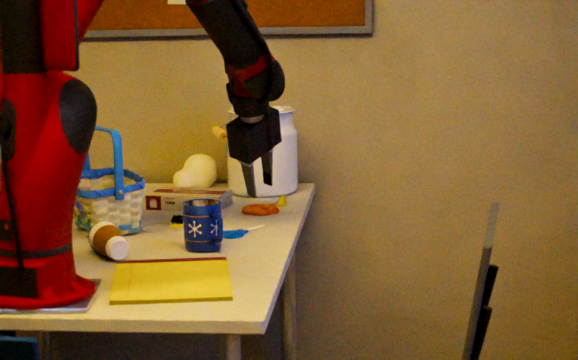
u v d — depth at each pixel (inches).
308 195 126.28
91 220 108.47
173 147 134.75
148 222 115.28
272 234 109.61
